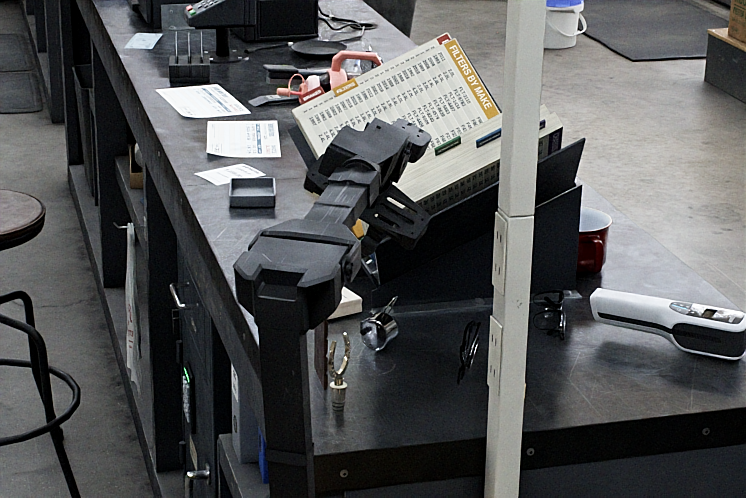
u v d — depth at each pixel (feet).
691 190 19.633
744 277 16.921
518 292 5.984
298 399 4.828
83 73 18.500
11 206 11.765
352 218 5.141
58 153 20.649
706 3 30.095
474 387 6.769
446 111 8.097
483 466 6.393
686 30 27.868
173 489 11.860
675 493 6.709
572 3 26.222
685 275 8.026
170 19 12.989
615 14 29.001
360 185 5.282
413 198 6.867
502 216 5.928
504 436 6.196
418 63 8.208
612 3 29.911
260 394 7.270
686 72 25.155
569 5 26.204
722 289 16.592
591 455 6.512
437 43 8.340
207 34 12.829
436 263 7.543
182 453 11.690
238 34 12.717
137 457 12.966
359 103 8.160
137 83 11.365
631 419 6.510
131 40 12.566
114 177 15.180
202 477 10.509
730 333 6.970
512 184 5.817
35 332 11.714
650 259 8.230
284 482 5.006
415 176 7.001
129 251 11.462
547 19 26.198
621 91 24.005
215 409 10.100
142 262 16.203
